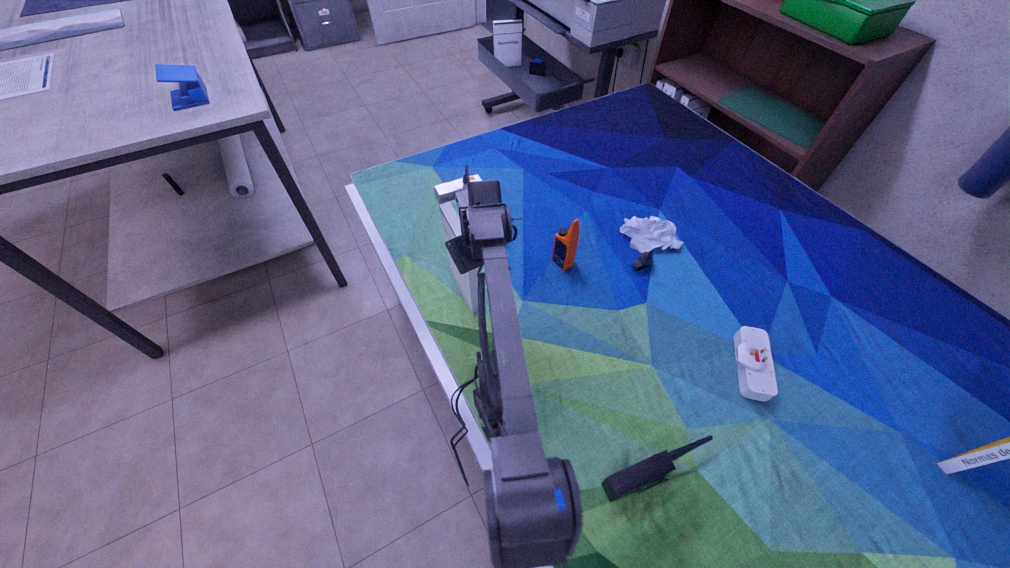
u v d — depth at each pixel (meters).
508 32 2.256
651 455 0.817
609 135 1.484
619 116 1.560
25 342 1.764
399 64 3.307
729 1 1.405
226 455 1.493
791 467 0.806
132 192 1.902
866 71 1.153
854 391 0.902
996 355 0.959
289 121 2.801
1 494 1.410
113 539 1.334
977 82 1.174
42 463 1.472
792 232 1.196
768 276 1.096
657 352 0.956
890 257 1.140
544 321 1.005
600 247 1.154
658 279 1.086
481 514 1.386
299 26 3.283
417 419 1.578
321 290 1.944
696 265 1.117
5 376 1.670
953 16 1.165
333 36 3.446
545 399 0.885
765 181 1.334
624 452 0.821
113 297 1.545
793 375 0.924
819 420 0.863
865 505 0.767
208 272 1.621
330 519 1.373
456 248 0.761
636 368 0.931
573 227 0.969
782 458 0.816
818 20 1.234
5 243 1.188
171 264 1.644
